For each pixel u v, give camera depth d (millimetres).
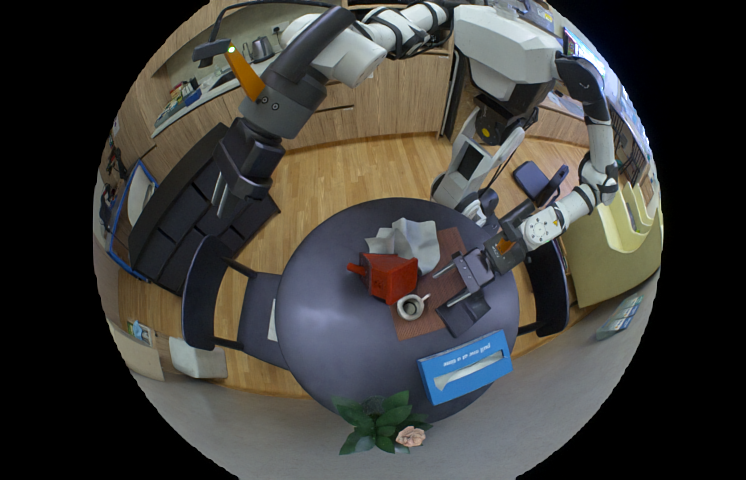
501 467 115
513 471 73
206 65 111
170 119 1048
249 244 1507
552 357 661
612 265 735
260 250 1484
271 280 930
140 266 686
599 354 321
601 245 853
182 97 1112
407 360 528
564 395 264
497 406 446
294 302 603
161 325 1150
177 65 893
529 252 734
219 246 733
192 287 607
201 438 149
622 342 219
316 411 724
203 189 957
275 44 1283
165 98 1059
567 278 1301
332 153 1868
